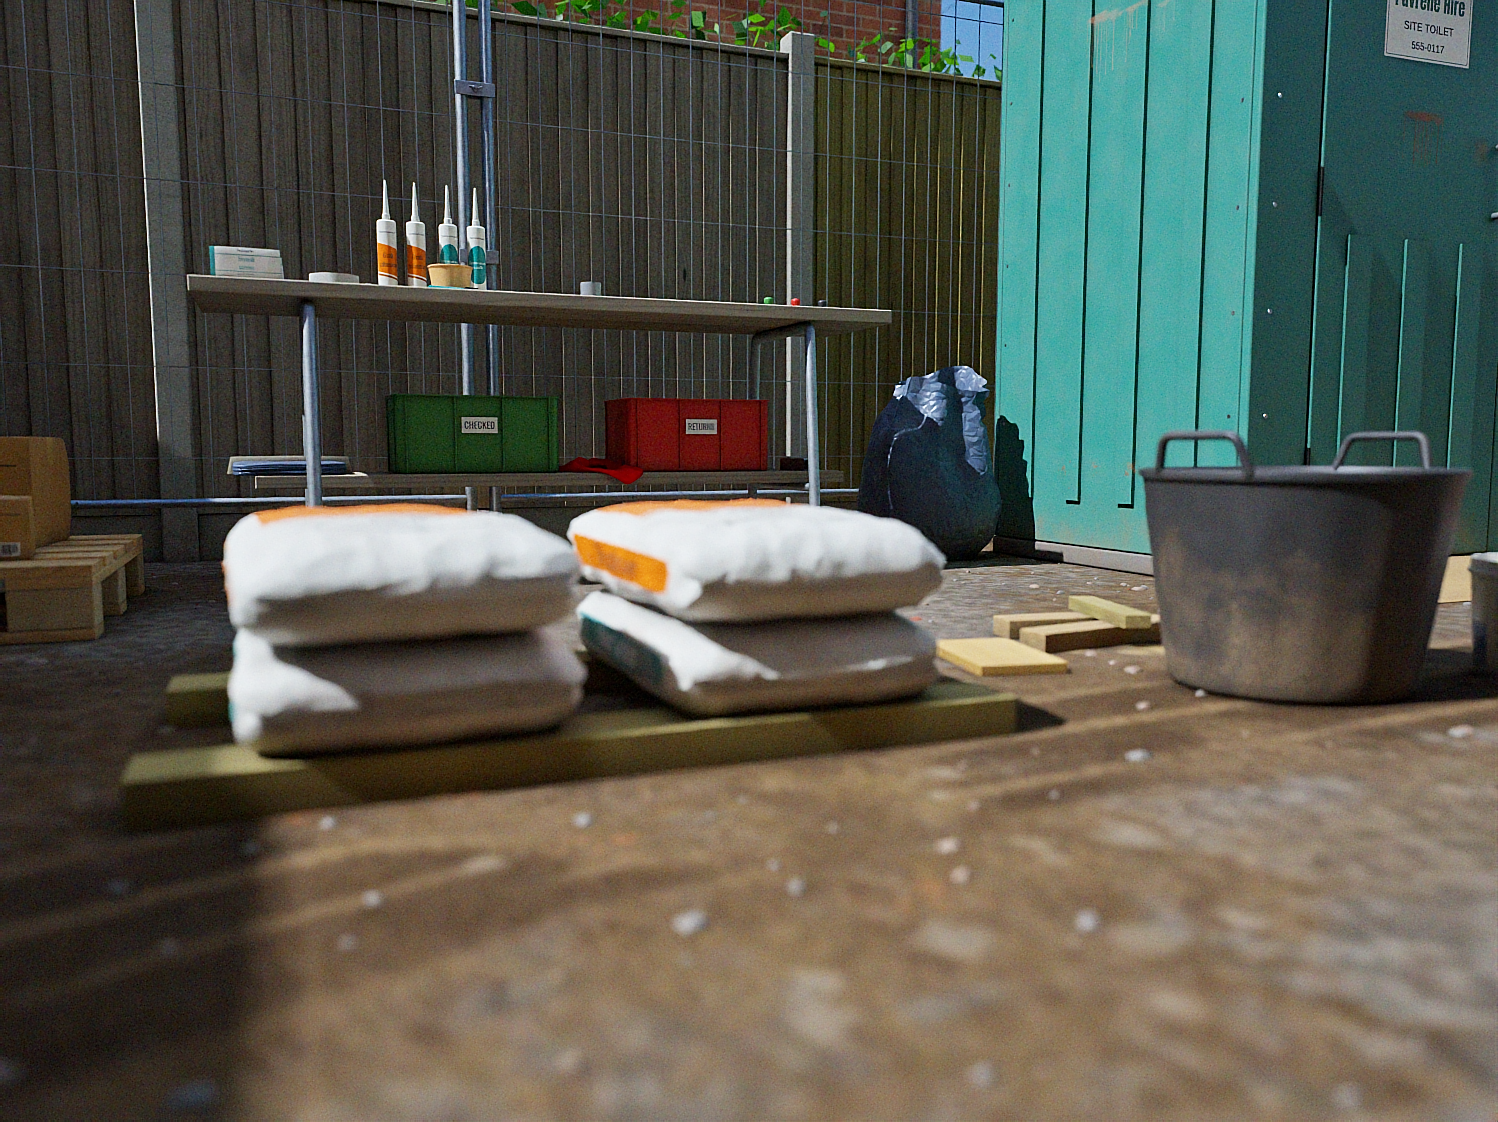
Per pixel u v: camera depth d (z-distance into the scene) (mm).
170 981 797
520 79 3930
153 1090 664
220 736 1465
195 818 1121
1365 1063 693
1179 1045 711
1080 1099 652
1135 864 1016
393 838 1083
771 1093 657
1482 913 915
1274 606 1609
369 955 835
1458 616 2494
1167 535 1719
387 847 1059
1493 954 842
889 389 4542
